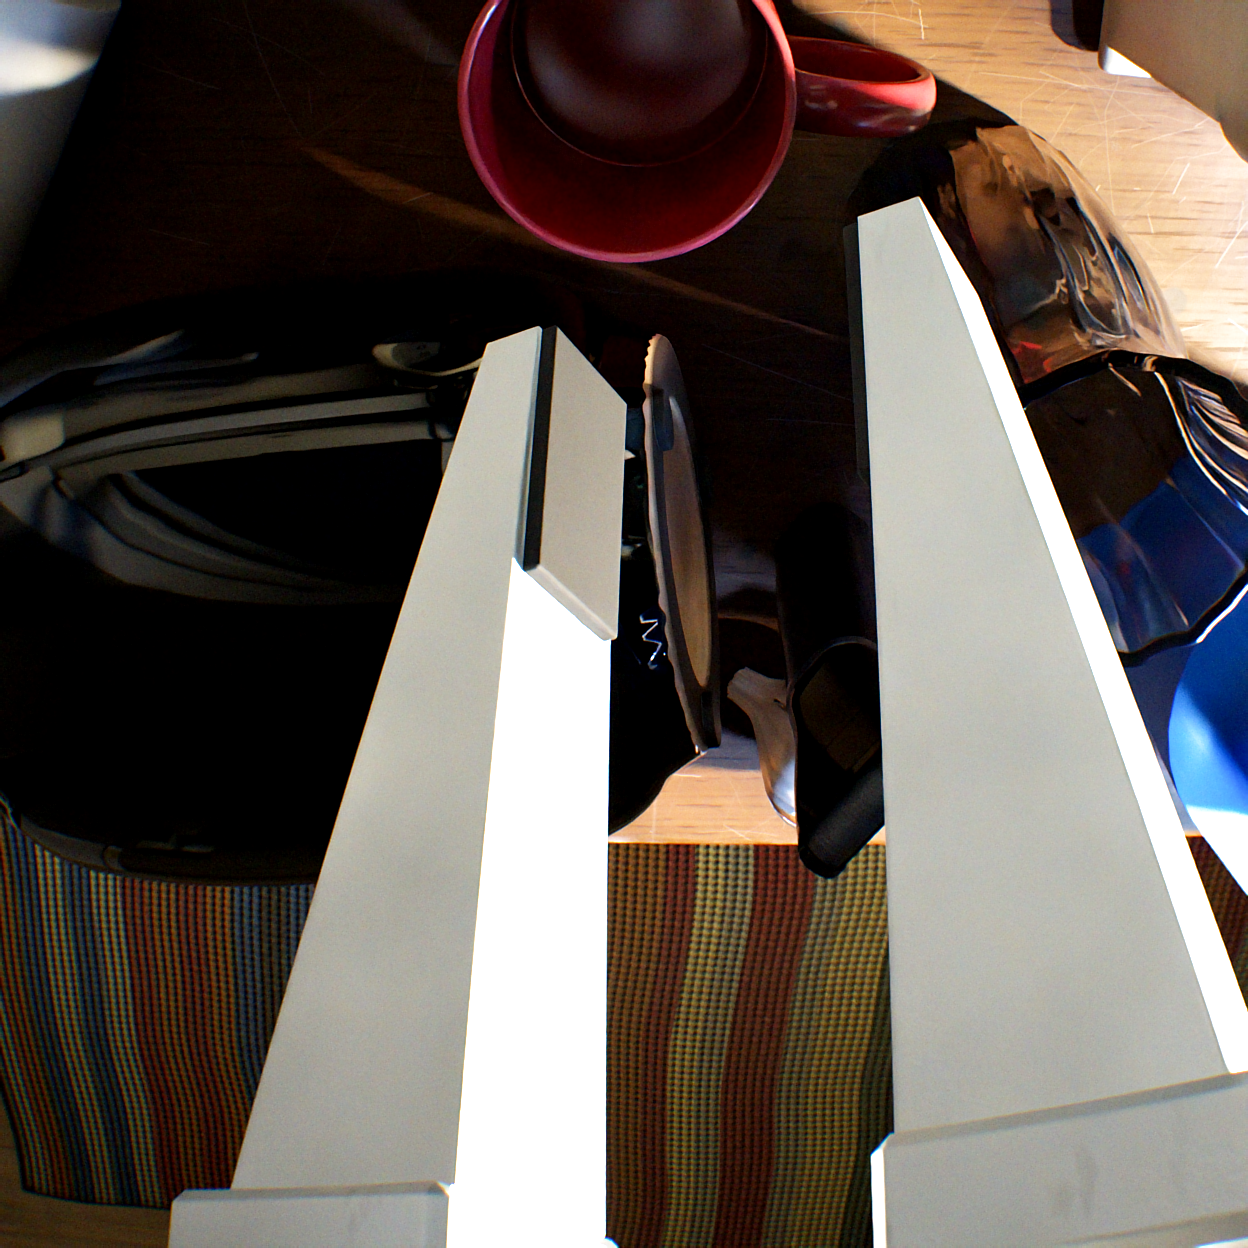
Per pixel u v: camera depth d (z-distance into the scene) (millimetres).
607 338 434
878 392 166
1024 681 139
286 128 511
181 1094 1686
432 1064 141
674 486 476
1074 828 129
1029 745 135
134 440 398
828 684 449
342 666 384
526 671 170
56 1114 1693
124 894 1600
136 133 510
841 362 539
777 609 517
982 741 137
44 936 1613
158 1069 1675
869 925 1628
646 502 405
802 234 526
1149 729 541
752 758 583
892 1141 116
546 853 163
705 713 439
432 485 388
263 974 1633
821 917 1623
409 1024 144
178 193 516
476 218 522
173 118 509
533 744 167
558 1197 145
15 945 1617
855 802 410
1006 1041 120
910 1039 124
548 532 179
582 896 166
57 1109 1691
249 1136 144
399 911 153
